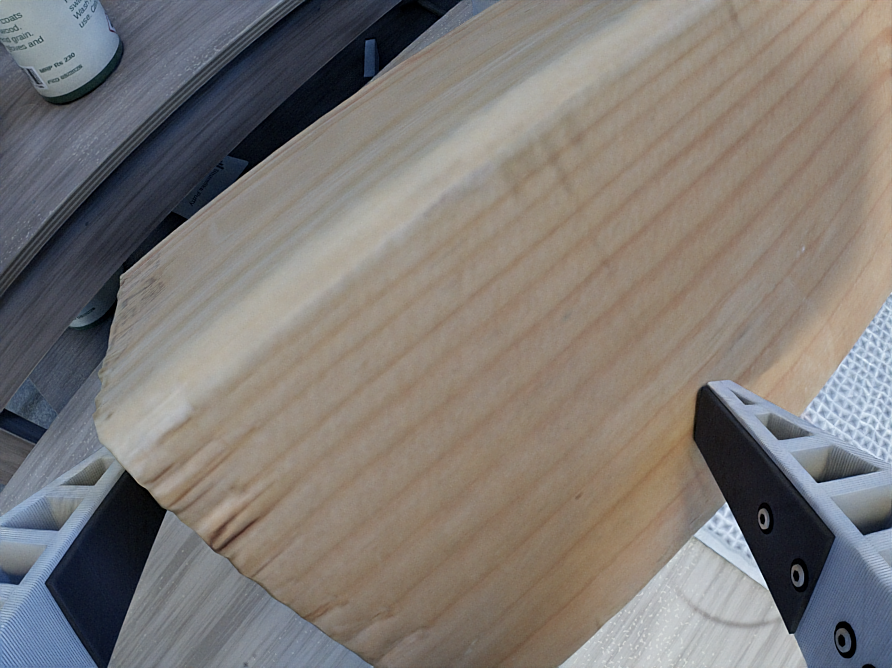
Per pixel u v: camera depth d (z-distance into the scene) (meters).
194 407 0.061
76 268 0.506
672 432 0.095
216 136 0.569
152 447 0.061
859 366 0.367
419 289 0.069
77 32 0.440
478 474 0.080
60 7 0.411
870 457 0.067
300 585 0.073
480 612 0.088
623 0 0.081
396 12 1.311
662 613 0.324
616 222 0.078
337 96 1.212
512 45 0.092
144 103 0.478
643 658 0.314
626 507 0.095
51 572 0.060
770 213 0.092
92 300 0.982
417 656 0.085
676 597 0.327
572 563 0.093
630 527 0.097
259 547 0.069
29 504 0.071
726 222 0.087
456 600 0.085
